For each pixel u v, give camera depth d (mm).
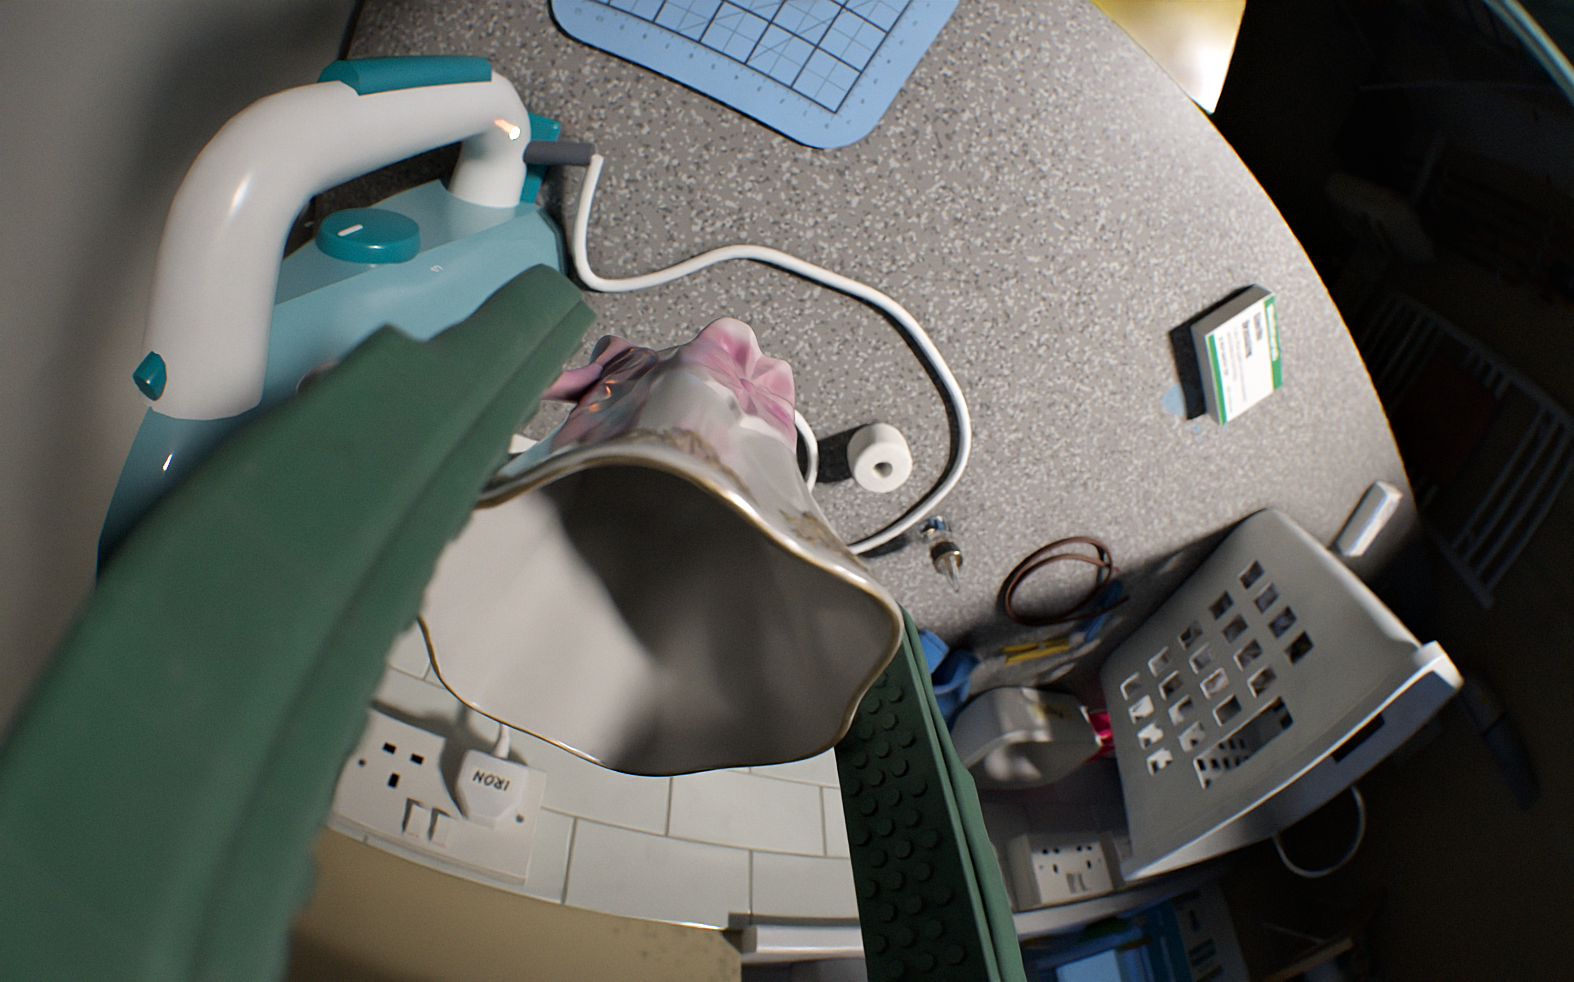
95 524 134
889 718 82
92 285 99
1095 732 585
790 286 291
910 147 245
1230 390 309
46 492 95
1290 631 320
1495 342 538
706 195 259
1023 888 468
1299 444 361
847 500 383
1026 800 591
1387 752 390
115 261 109
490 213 216
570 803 376
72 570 117
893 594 444
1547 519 373
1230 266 272
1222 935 535
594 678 92
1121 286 287
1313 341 300
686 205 262
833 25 204
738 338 108
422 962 230
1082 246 274
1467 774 420
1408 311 776
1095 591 453
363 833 270
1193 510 402
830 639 78
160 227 130
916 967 52
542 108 223
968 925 52
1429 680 359
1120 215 260
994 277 288
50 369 86
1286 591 338
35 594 89
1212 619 408
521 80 213
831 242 277
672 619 105
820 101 229
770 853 419
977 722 532
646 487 119
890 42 209
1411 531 455
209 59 105
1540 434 392
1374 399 329
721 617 101
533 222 237
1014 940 55
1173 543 426
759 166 251
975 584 441
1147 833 370
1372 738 421
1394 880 473
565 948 290
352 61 90
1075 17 193
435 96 127
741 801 448
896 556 418
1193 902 572
